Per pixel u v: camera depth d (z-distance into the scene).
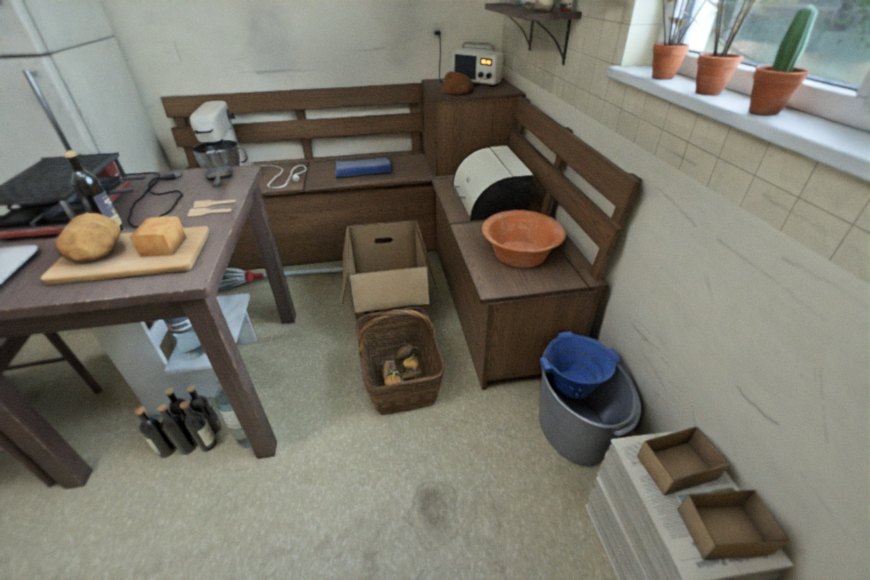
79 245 0.987
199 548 1.215
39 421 1.221
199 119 1.910
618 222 1.314
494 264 1.534
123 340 1.358
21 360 1.821
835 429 0.772
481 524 1.255
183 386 1.520
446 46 2.250
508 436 1.490
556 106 1.732
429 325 1.563
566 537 1.223
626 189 1.242
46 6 1.544
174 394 1.536
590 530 1.237
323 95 2.249
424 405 1.585
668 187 1.133
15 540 1.240
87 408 1.614
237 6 2.001
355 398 1.632
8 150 1.651
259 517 1.281
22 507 1.316
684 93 1.004
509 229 1.639
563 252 1.592
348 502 1.313
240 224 1.413
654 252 1.221
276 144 2.402
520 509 1.288
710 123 0.972
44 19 1.526
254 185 1.491
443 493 1.331
